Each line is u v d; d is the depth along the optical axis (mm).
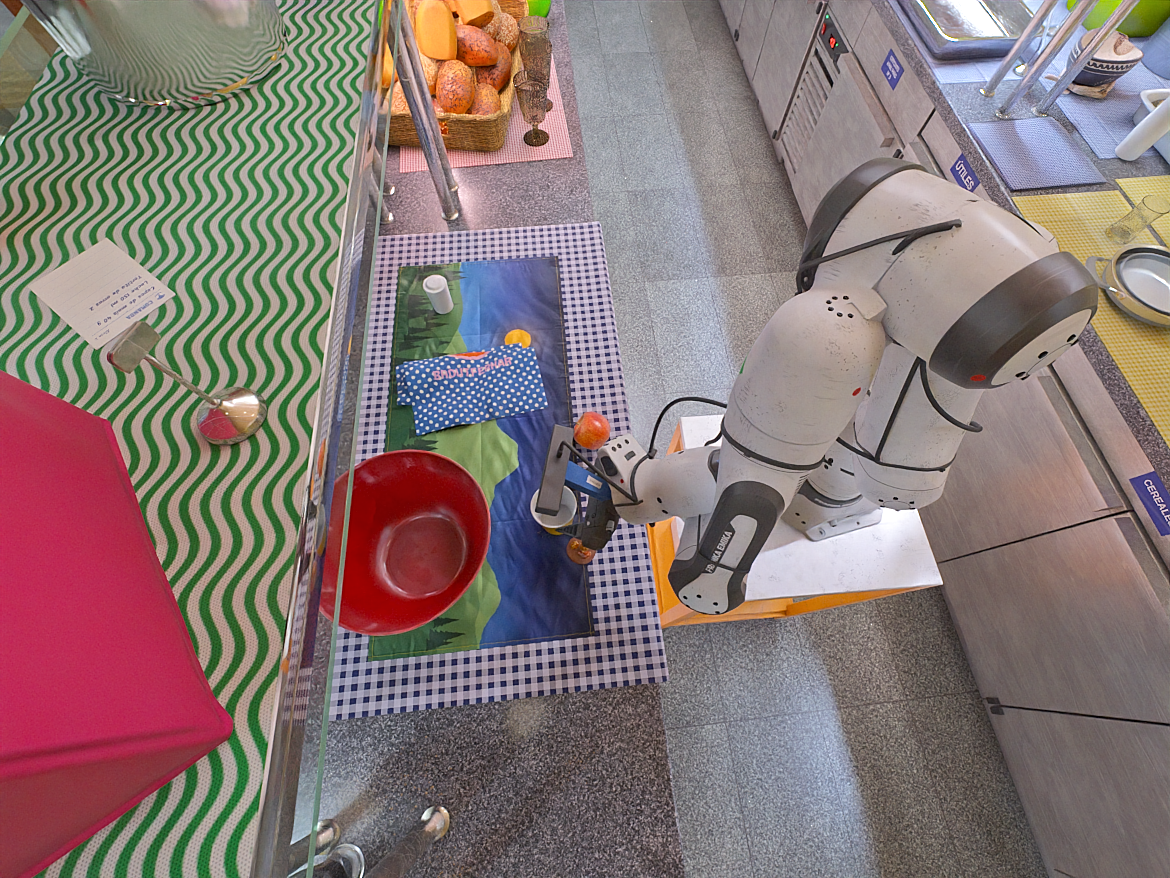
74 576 258
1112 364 1034
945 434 559
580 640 823
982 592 1451
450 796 733
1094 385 1104
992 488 1384
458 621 832
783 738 1525
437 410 981
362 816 722
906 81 1579
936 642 1645
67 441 318
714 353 2106
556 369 1039
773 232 2400
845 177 404
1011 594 1353
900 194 370
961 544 1514
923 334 362
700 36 3075
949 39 1398
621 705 786
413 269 1145
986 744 1526
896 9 1576
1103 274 1108
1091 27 1521
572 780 744
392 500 868
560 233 1199
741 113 2771
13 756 186
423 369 990
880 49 1685
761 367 418
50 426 312
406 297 1112
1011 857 1412
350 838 711
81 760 210
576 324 1089
